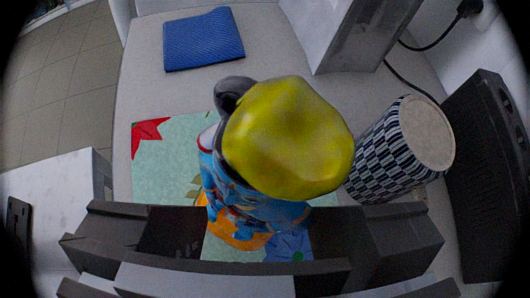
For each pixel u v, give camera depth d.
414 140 0.174
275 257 0.231
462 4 0.234
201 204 0.199
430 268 0.246
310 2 0.302
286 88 0.064
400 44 0.404
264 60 0.328
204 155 0.124
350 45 0.307
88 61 1.270
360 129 0.307
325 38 0.282
